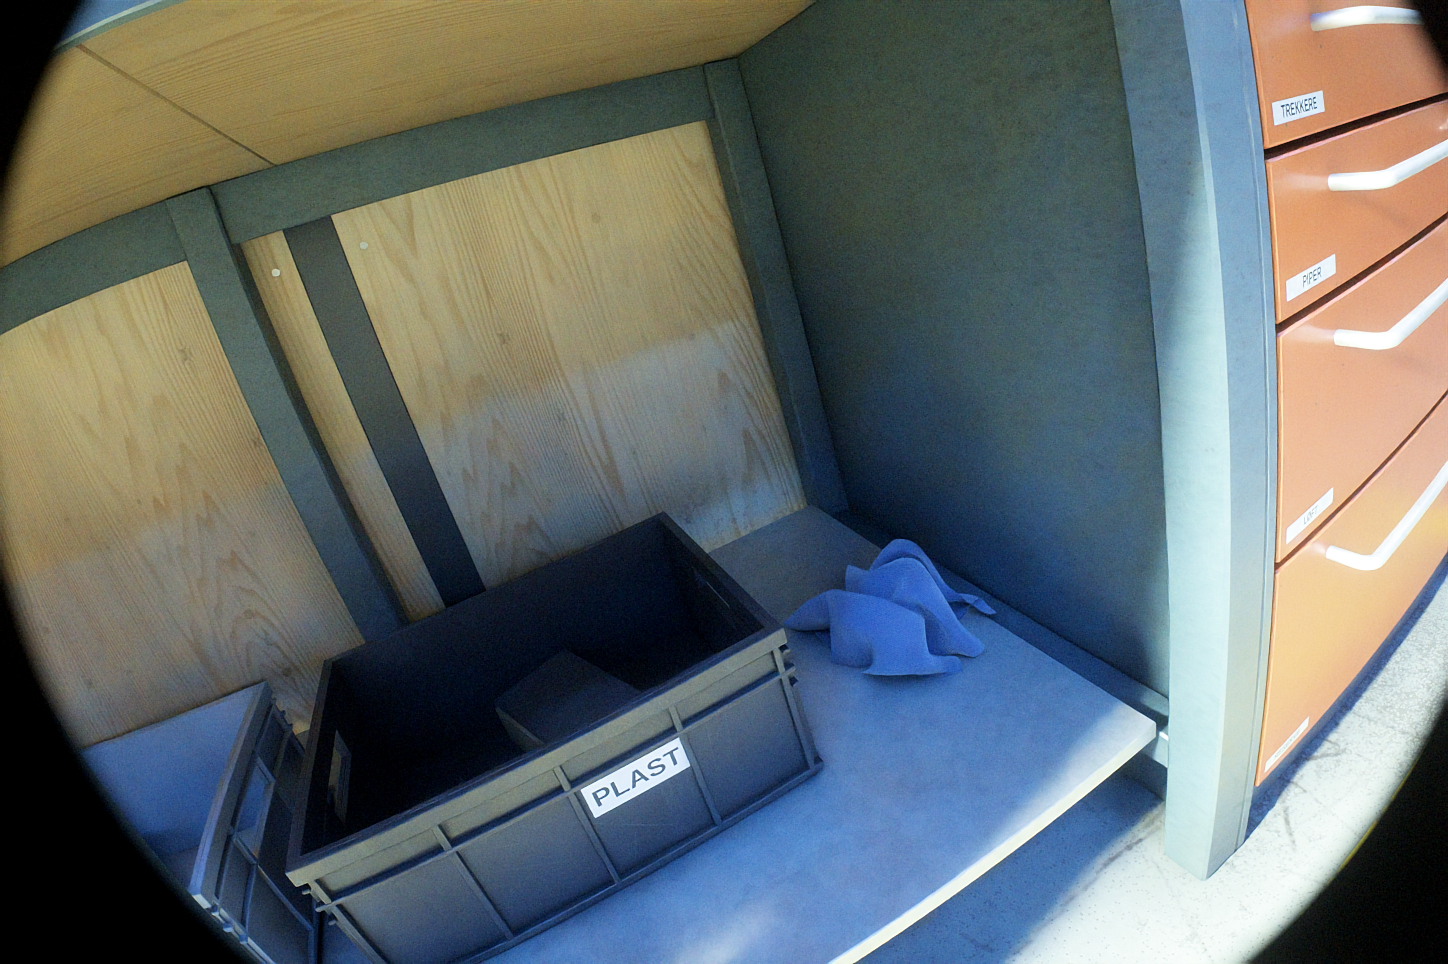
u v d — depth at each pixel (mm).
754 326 1041
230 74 402
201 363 751
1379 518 537
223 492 781
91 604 726
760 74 847
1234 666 455
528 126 802
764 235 939
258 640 821
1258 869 515
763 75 841
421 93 615
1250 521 426
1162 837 586
